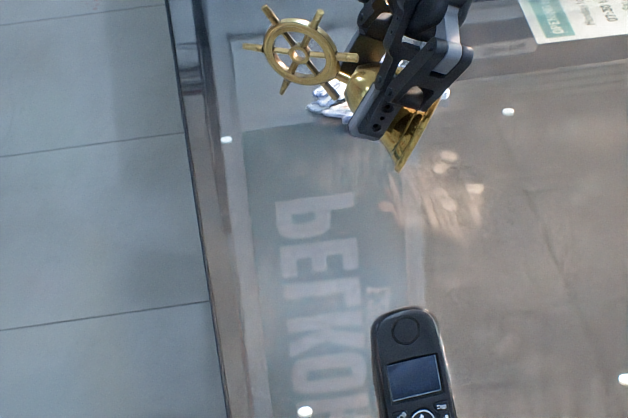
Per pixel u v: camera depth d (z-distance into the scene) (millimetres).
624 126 1602
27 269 3264
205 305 3128
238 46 1786
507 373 1322
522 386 1308
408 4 1004
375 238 1483
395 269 1443
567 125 1611
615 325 1360
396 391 1124
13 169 3563
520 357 1336
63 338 3079
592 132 1598
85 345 3057
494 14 1802
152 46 3961
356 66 1087
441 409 1129
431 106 1044
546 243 1458
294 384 1330
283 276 1447
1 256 3306
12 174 3548
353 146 1608
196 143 1634
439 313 1390
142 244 3304
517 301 1395
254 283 1442
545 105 1644
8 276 3249
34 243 3334
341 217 1513
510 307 1389
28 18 4124
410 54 1019
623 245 1448
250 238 1497
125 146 3606
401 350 1120
